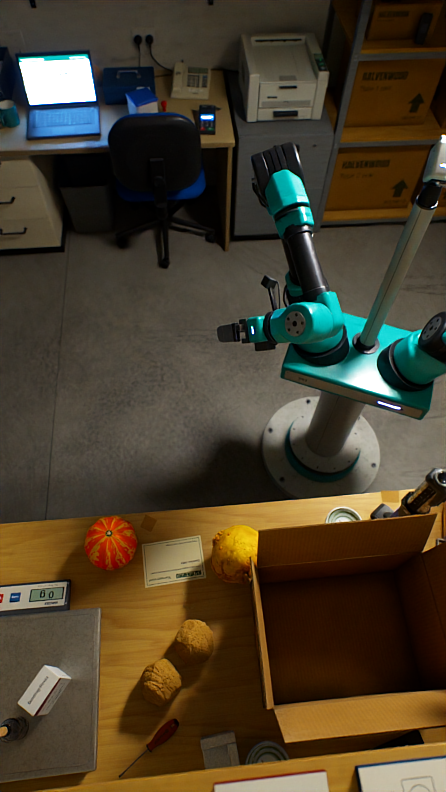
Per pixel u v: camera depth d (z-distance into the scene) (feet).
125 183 8.012
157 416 8.160
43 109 8.159
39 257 9.881
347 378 5.380
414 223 4.103
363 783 2.185
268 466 7.589
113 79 8.216
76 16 8.166
